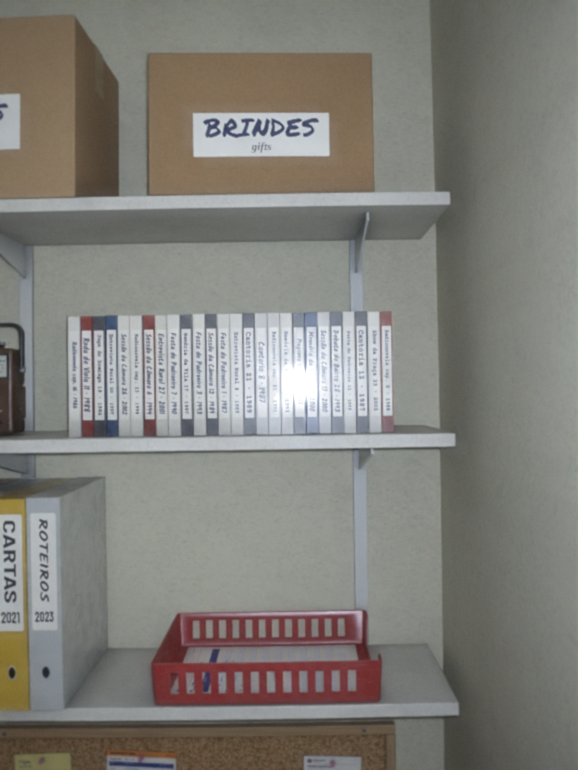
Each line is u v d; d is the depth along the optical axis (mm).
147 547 1364
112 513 1365
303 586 1364
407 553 1365
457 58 1165
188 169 1106
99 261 1373
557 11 724
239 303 1372
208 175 1107
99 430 1136
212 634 1362
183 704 1093
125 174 1375
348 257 1374
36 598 1081
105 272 1372
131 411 1136
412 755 1359
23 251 1345
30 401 1354
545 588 792
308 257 1374
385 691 1134
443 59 1271
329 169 1114
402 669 1223
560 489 745
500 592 970
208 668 1090
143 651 1327
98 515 1298
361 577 1350
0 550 1081
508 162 904
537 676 820
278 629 1362
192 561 1364
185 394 1136
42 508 1084
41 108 1100
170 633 1252
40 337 1370
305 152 1112
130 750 1344
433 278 1373
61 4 1381
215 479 1366
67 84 1099
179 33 1380
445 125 1267
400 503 1366
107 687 1164
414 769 1358
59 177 1098
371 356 1138
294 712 1087
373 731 1339
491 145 979
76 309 1371
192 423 1135
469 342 1124
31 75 1102
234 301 1372
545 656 793
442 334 1328
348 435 1094
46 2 1381
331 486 1367
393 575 1364
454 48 1184
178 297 1372
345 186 1114
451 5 1198
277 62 1114
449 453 1283
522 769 877
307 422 1138
